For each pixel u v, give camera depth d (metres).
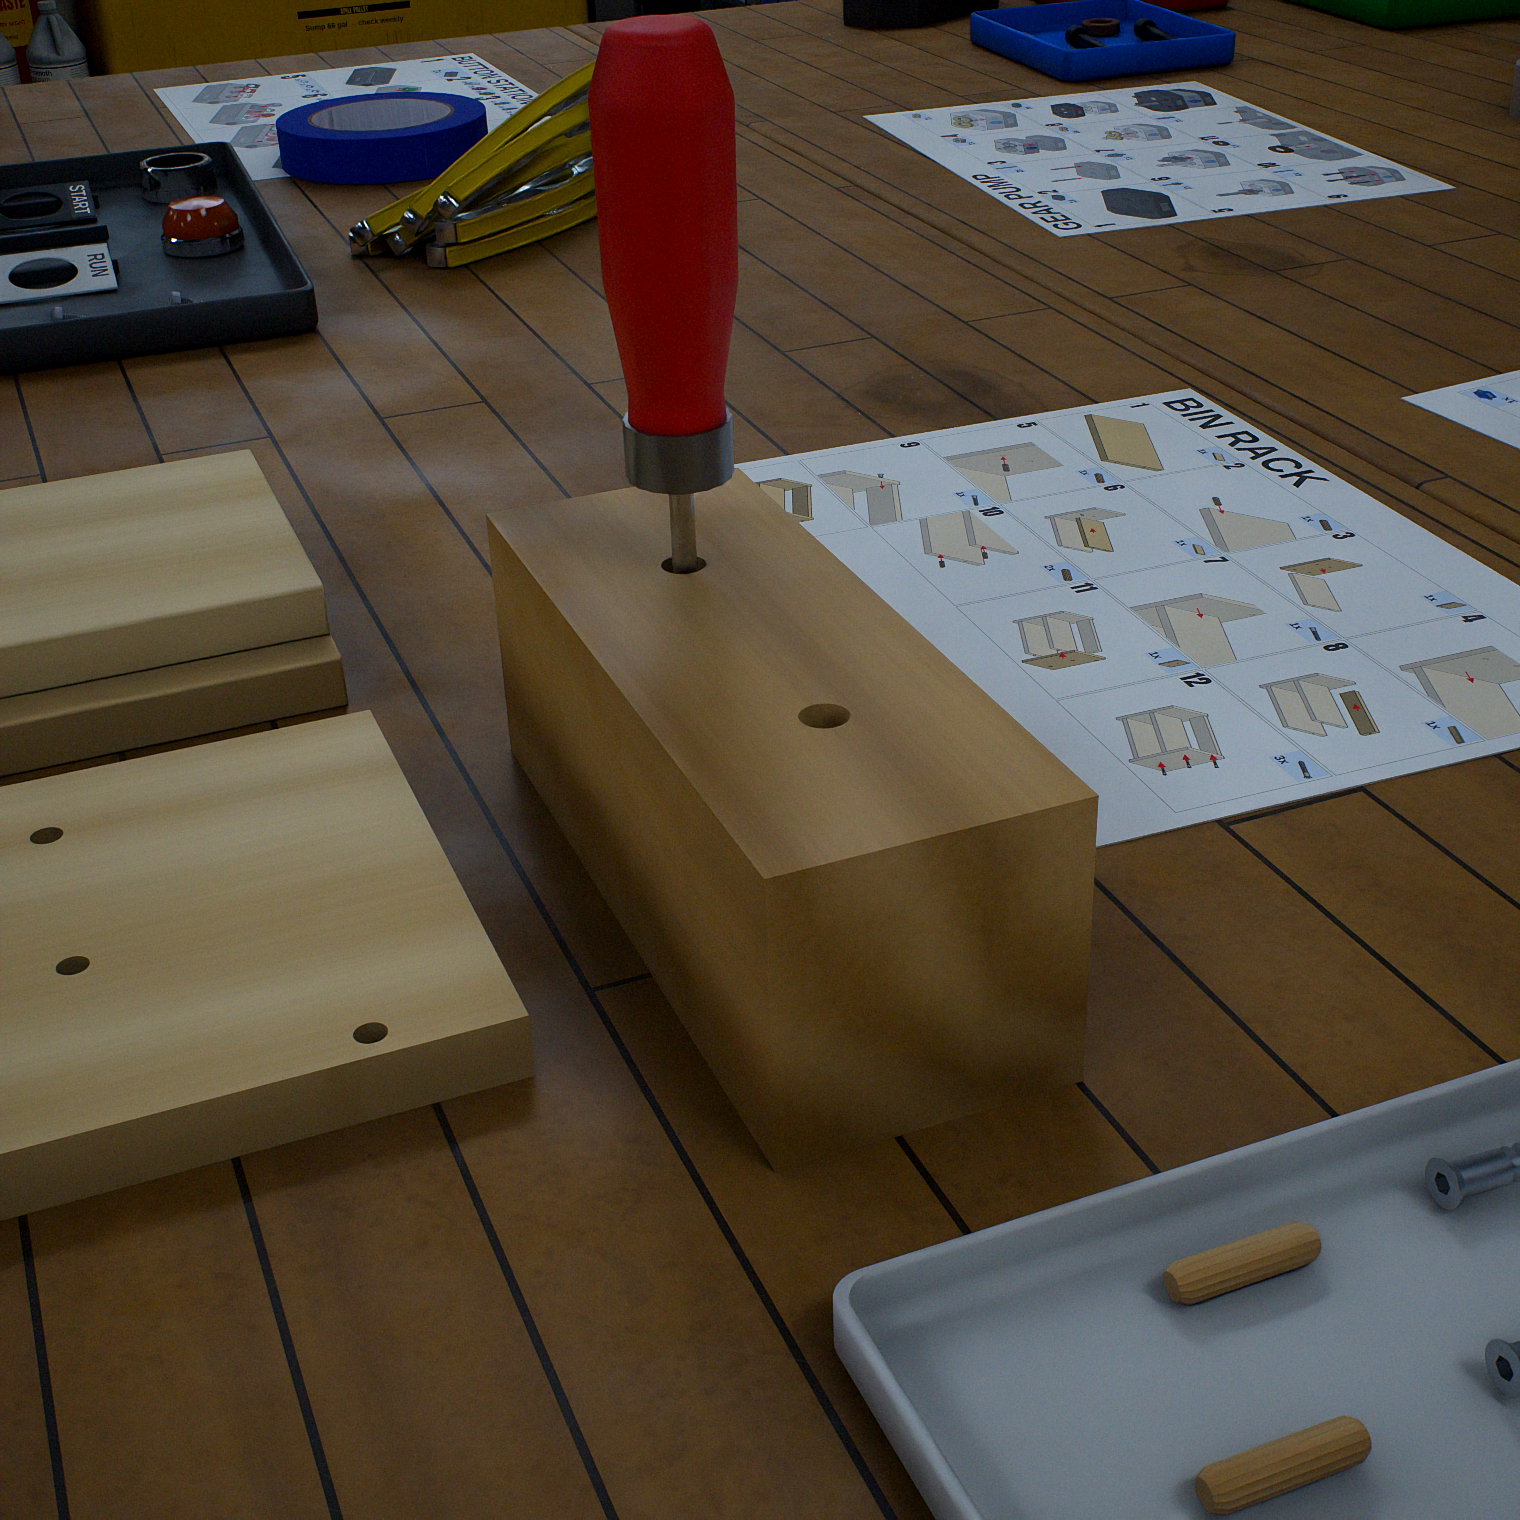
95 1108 0.413
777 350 0.853
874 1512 0.340
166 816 0.511
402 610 0.647
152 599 0.584
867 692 0.440
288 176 1.136
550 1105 0.434
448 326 0.895
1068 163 1.102
